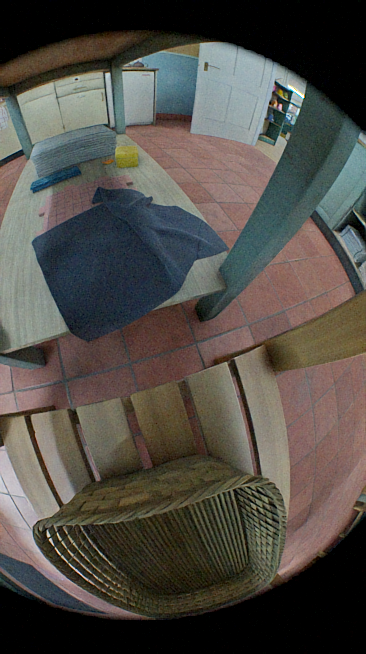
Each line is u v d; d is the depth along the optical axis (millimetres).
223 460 213
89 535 151
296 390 481
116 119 572
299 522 239
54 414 238
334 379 476
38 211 442
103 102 849
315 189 97
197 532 160
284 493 172
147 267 364
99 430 233
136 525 174
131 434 232
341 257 655
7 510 327
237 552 119
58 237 382
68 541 111
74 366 524
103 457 220
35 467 208
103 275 360
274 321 559
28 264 378
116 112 524
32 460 211
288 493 170
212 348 536
